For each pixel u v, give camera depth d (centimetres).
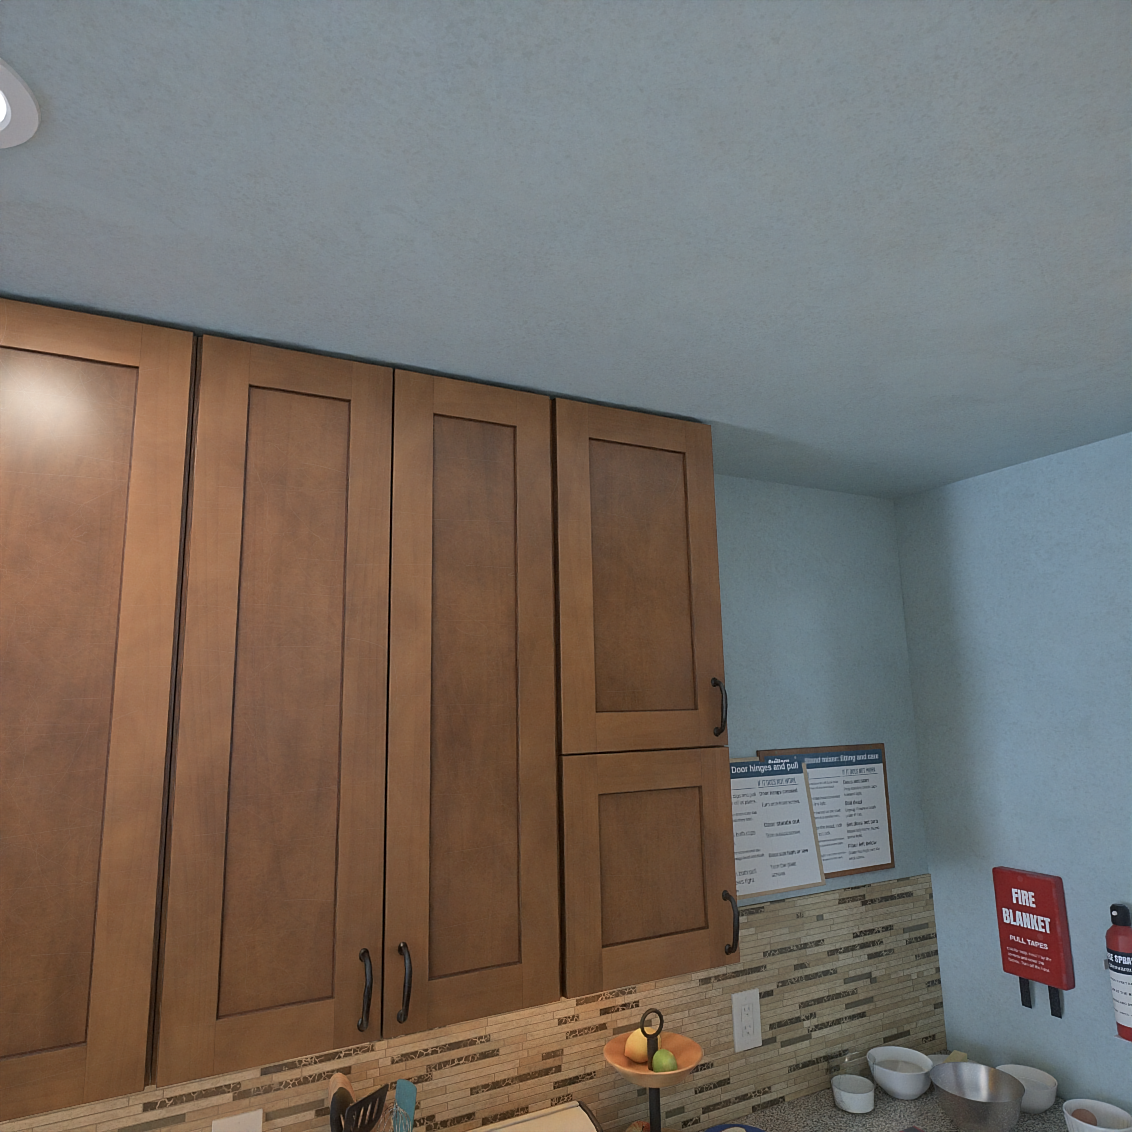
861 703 218.3
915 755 224.8
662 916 142.8
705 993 179.8
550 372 141.4
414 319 120.9
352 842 119.3
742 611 203.8
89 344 113.5
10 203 91.5
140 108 77.5
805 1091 188.1
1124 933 170.0
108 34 68.9
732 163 87.2
